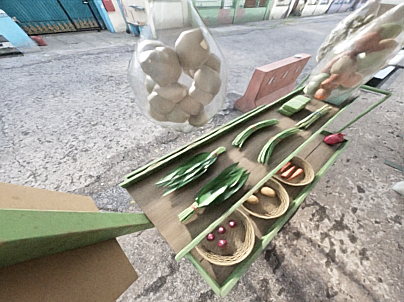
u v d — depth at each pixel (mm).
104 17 4986
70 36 4875
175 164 435
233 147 489
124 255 218
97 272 158
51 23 4580
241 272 495
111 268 178
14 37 3346
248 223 598
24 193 165
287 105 588
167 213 341
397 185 1375
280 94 2183
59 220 128
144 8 4250
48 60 3362
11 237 88
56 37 4733
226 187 357
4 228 89
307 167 805
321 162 878
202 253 560
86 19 4967
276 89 2067
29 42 3531
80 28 5021
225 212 331
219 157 458
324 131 1028
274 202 700
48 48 3945
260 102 1961
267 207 683
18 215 103
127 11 4912
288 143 510
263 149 458
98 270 161
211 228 298
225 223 631
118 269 186
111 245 213
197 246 537
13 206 143
